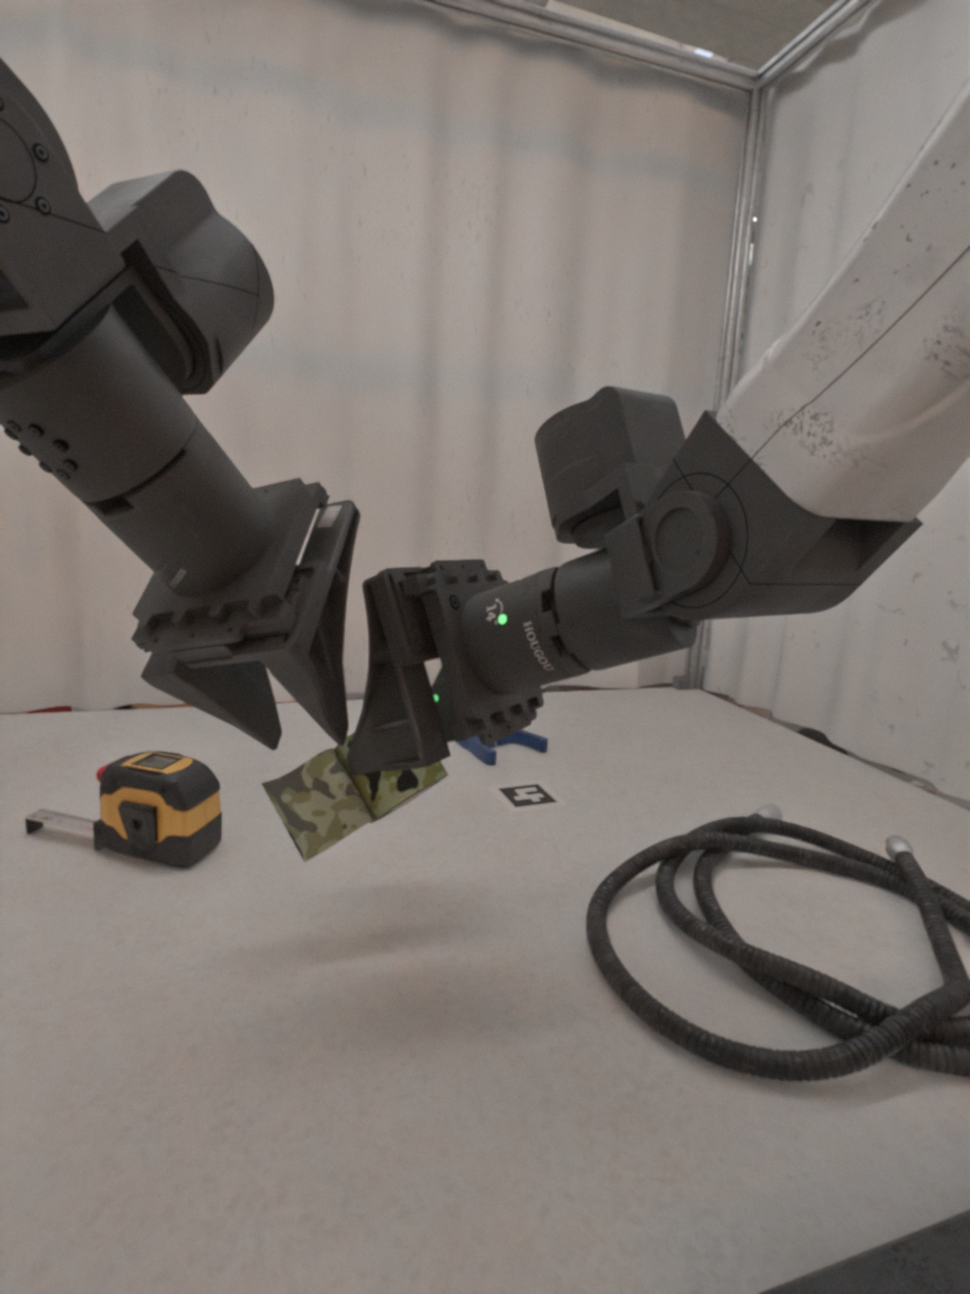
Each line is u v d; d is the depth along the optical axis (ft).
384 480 2.761
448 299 2.706
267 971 1.180
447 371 2.767
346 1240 0.750
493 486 2.907
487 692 1.120
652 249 2.846
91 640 2.487
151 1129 0.871
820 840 1.677
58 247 0.615
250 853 1.572
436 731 1.105
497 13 2.386
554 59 2.574
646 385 2.963
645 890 1.495
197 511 0.848
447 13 2.466
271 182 2.376
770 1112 0.940
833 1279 0.654
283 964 1.200
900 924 1.405
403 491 2.766
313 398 2.592
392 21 2.410
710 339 3.045
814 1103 0.958
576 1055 1.028
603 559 0.979
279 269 2.441
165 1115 0.892
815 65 2.580
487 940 1.296
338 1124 0.893
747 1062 0.987
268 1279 0.707
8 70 0.573
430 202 2.573
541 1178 0.832
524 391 2.824
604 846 1.686
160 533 0.843
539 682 1.092
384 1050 1.020
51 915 1.303
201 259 0.831
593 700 3.002
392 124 2.483
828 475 0.627
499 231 2.676
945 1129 0.922
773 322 2.854
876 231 0.595
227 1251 0.732
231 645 0.922
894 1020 1.018
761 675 2.983
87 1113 0.888
